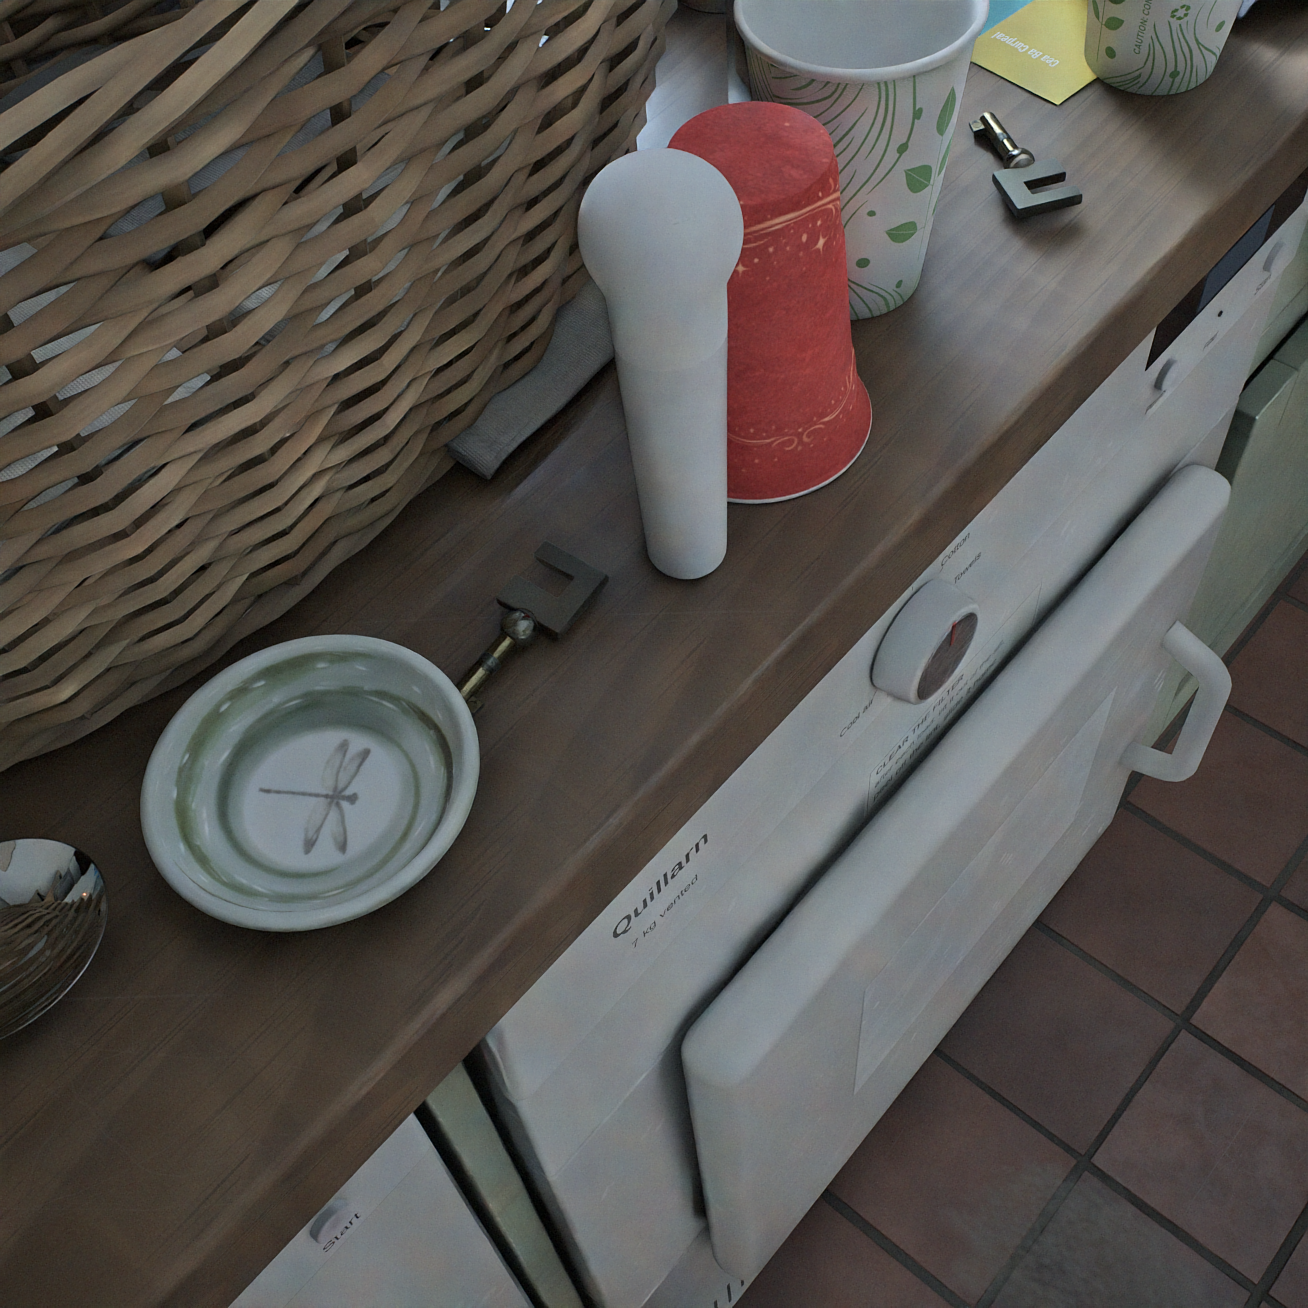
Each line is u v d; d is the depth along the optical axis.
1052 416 0.542
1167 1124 1.275
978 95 0.616
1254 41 0.623
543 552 0.478
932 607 0.603
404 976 0.408
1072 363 0.529
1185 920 1.380
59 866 0.426
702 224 0.364
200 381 0.513
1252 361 0.944
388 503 0.485
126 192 0.301
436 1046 0.413
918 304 0.547
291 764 0.441
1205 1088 1.290
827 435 0.489
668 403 0.410
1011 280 0.551
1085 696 0.812
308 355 0.392
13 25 0.701
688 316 0.384
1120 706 0.911
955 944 0.897
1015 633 0.781
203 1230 0.373
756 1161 0.783
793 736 0.587
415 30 0.346
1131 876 1.410
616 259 0.367
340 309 0.401
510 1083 0.555
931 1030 0.999
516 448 0.520
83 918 0.417
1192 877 1.404
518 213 0.441
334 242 0.363
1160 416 0.780
